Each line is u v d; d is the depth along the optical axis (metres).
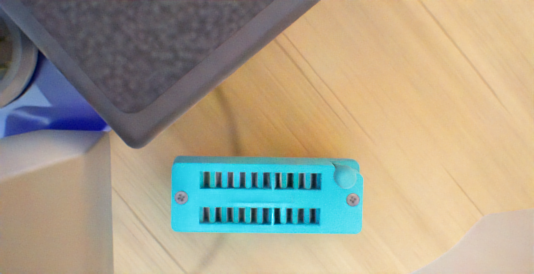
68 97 0.202
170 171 0.255
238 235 0.258
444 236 0.261
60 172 0.163
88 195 0.173
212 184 0.243
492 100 0.257
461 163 0.259
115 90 0.168
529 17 0.256
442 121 0.257
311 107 0.255
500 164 0.259
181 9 0.167
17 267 0.156
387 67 0.255
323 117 0.256
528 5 0.255
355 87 0.255
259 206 0.242
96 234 0.182
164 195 0.256
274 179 0.244
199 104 0.254
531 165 0.260
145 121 0.171
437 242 0.261
